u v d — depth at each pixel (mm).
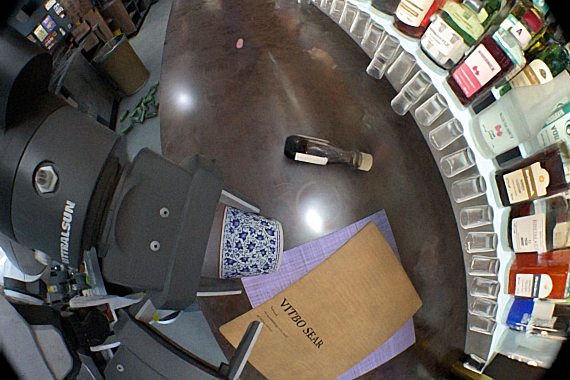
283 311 228
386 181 283
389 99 326
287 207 268
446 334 211
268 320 224
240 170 278
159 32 1829
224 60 334
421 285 242
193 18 393
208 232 117
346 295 235
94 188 53
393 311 228
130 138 1383
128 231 75
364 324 223
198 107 303
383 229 263
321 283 239
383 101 323
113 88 1370
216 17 389
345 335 219
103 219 65
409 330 220
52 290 303
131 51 1137
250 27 370
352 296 235
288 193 273
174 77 323
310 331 221
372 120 309
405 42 244
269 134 293
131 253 75
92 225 56
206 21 383
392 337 219
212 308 229
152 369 65
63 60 630
